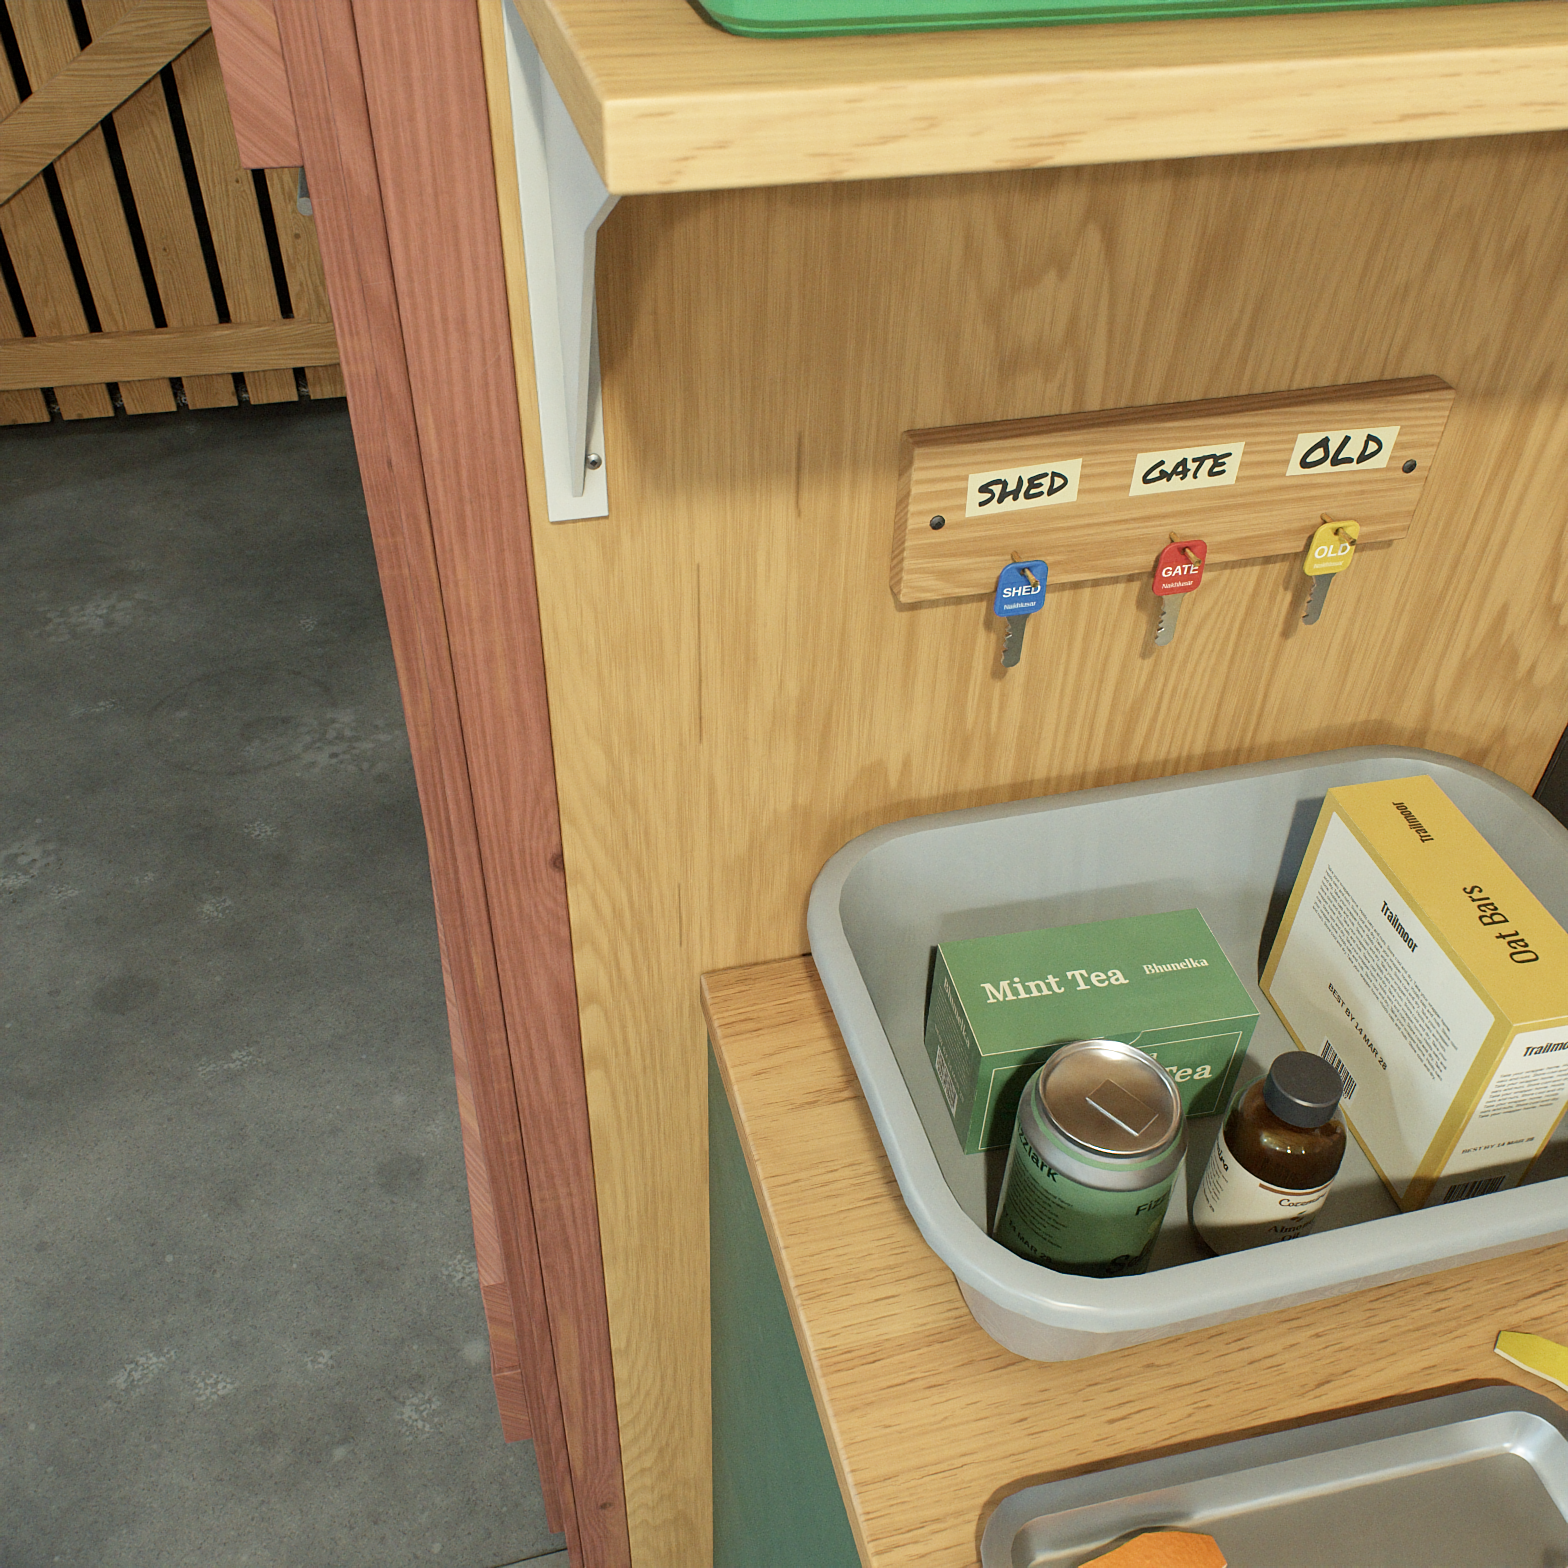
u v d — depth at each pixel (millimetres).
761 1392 811
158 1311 1591
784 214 532
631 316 541
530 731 651
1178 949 693
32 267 2828
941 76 297
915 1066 730
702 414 574
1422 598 742
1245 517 655
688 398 568
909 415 598
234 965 1970
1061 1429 596
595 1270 938
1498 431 684
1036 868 731
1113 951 691
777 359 567
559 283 510
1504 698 808
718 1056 752
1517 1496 579
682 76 293
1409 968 642
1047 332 590
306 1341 1568
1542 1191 558
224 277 2927
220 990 1936
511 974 746
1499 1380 617
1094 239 570
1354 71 317
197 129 2750
